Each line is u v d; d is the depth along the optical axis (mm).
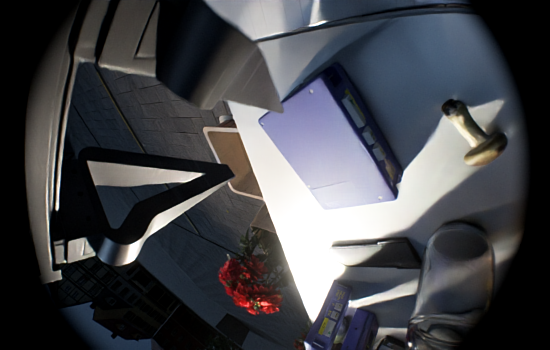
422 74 166
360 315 460
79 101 2339
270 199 395
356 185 217
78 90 2147
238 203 1649
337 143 199
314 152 220
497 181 177
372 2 259
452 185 205
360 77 195
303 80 226
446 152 191
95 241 79
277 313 3194
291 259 500
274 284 794
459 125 159
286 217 403
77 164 88
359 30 172
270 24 348
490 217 199
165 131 1582
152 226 99
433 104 174
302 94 188
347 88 191
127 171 106
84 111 2437
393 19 154
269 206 411
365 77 192
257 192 723
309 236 400
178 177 122
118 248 80
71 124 3284
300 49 208
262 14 344
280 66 230
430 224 246
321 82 173
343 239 352
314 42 197
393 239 288
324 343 366
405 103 187
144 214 92
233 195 1614
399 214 262
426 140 195
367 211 288
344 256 362
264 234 938
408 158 215
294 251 468
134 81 1410
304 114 200
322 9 296
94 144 3079
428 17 141
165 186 2286
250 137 323
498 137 137
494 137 140
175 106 1321
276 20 339
